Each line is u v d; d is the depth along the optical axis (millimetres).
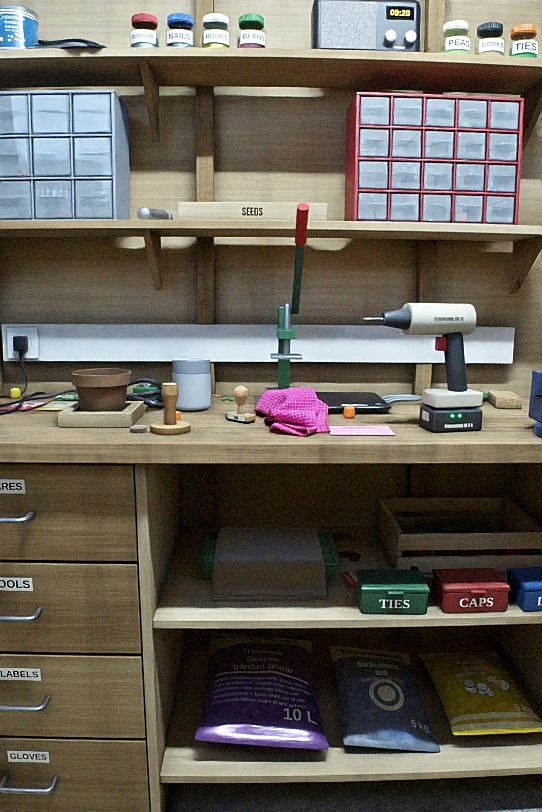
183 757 1322
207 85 1497
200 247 1577
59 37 1514
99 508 1149
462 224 1383
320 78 1442
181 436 1151
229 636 1676
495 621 1220
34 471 1134
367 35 1369
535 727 1351
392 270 1636
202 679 1607
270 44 1529
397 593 1207
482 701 1405
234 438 1139
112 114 1358
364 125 1375
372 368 1681
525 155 1590
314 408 1331
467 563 1389
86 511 1150
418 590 1216
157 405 1399
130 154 1569
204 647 1759
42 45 1324
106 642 1198
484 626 1827
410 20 1366
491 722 1359
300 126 1566
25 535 1156
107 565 1170
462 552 1513
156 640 1246
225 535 1505
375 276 1638
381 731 1356
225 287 1635
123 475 1139
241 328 1610
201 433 1178
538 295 1656
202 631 1767
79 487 1141
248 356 1623
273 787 1409
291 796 1382
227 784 1417
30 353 1600
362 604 1227
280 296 1642
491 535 1379
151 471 1195
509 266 1640
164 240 1610
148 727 1234
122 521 1155
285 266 1628
